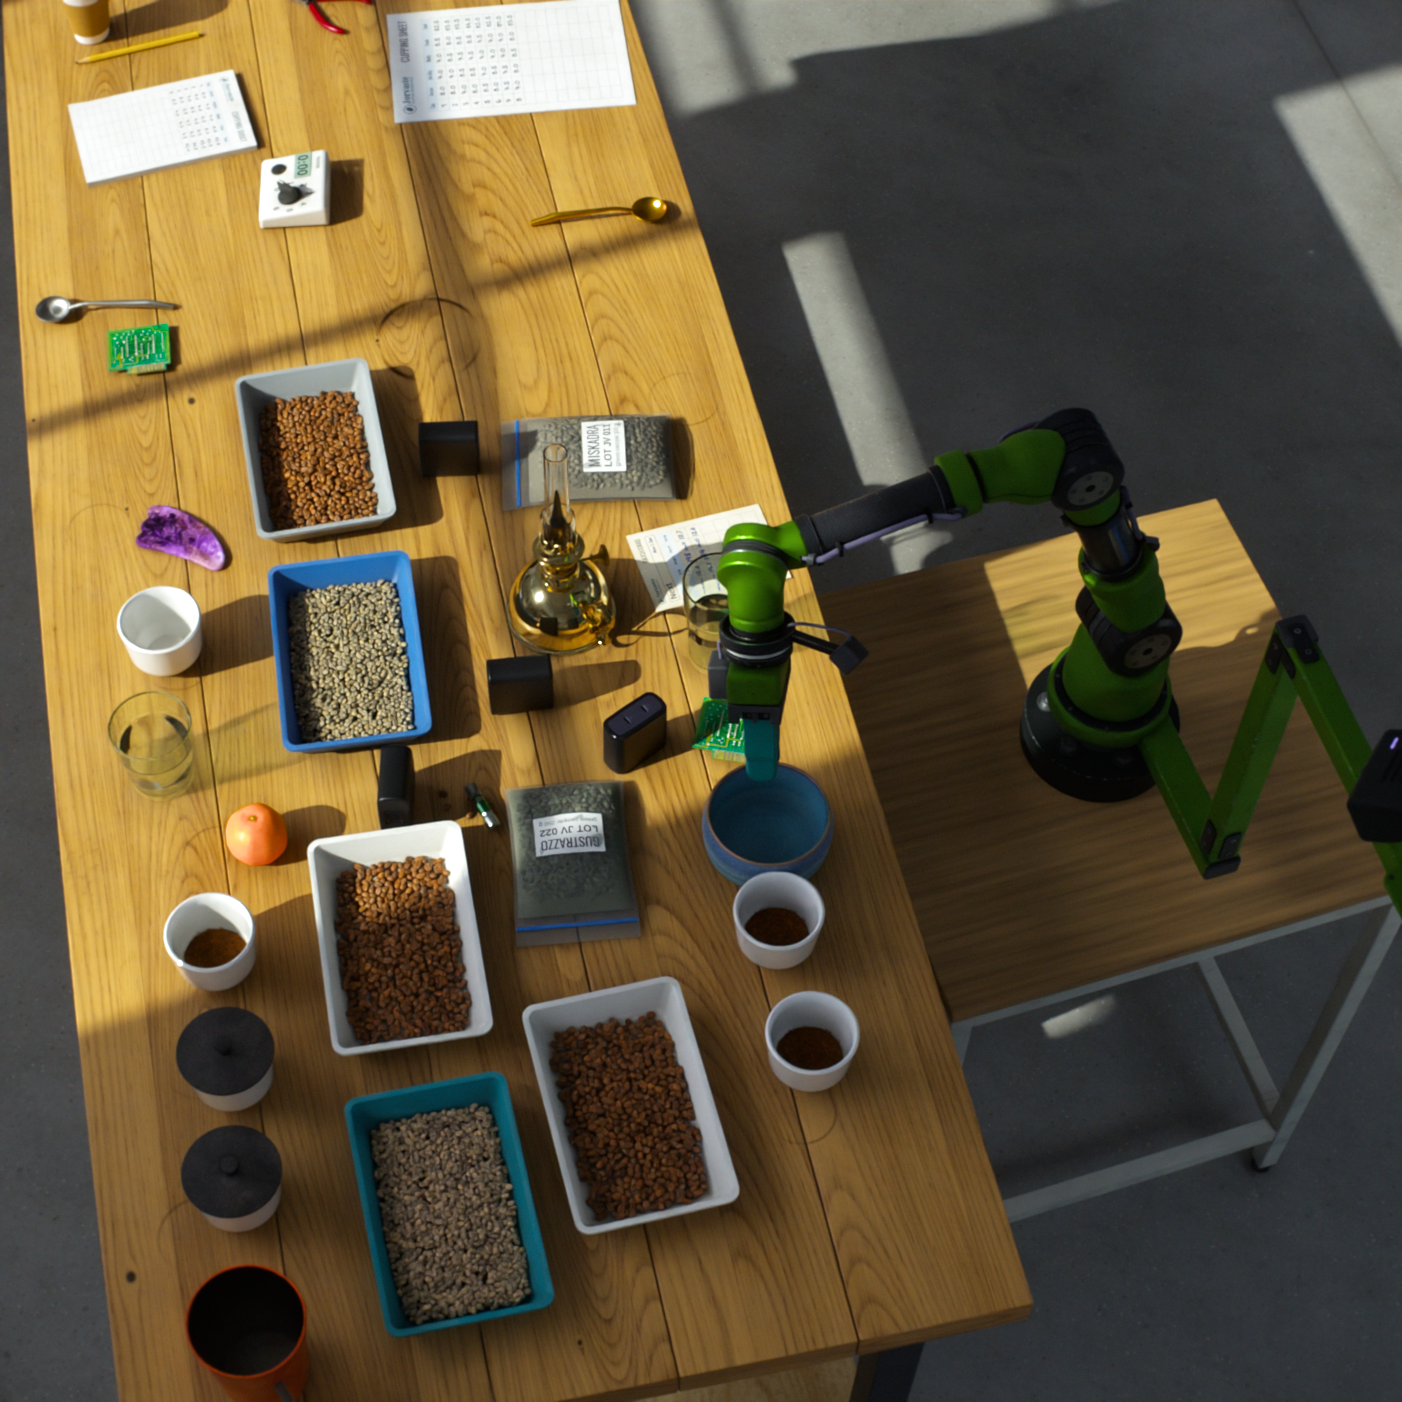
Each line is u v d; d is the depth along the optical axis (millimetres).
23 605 3717
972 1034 3343
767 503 2673
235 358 2778
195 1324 2019
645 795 2457
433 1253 2162
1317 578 3807
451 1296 2140
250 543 2626
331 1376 2106
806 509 3858
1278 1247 3170
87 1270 3112
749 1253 2183
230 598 2584
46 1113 3238
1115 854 2625
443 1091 2235
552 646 2544
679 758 2483
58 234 2888
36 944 3384
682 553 2629
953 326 4090
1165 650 2523
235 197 2927
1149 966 2570
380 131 2998
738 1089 2275
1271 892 2602
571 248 2887
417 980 2318
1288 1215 3197
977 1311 2155
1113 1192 3213
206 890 2382
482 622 2573
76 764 2460
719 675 2287
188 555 2606
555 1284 2161
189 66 3063
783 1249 2186
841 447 3932
